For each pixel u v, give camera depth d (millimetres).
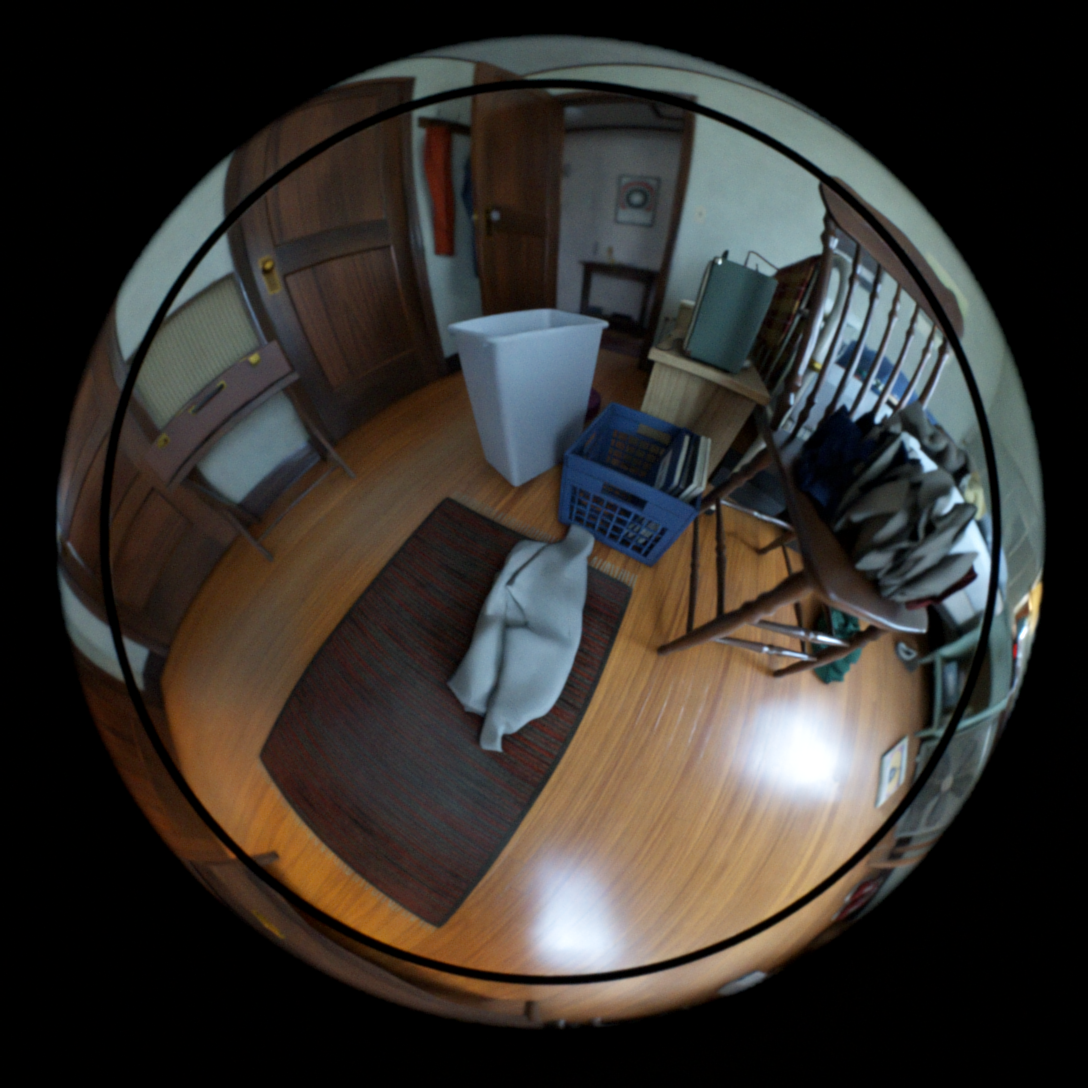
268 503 774
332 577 623
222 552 605
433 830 294
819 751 336
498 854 276
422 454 949
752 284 301
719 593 412
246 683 382
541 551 653
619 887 221
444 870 233
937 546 79
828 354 222
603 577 661
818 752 335
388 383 1129
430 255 831
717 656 540
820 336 265
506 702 433
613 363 1638
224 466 529
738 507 567
